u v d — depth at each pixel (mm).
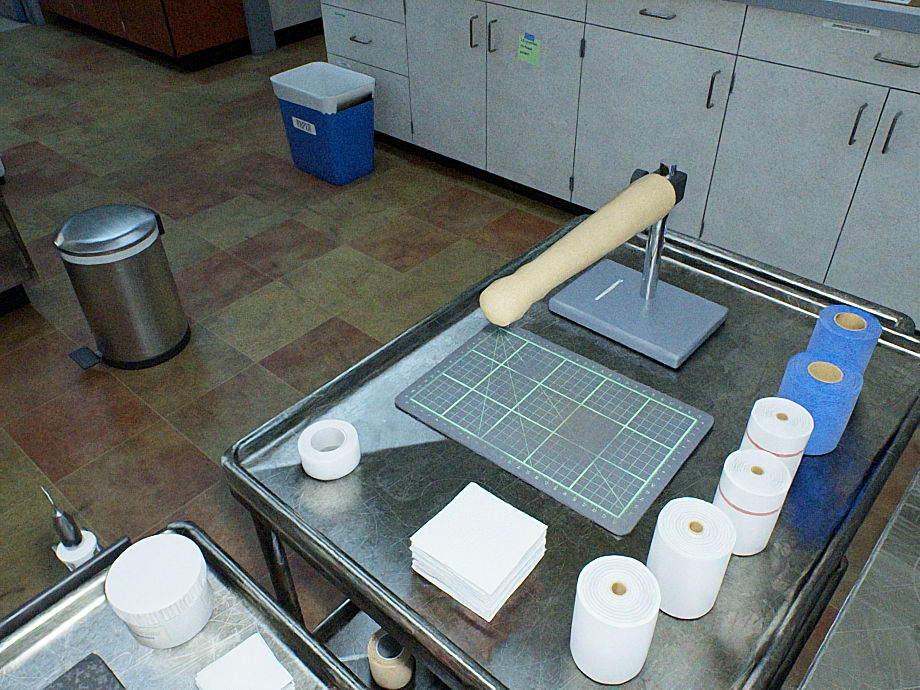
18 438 1967
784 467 585
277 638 605
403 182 3075
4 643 586
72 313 2403
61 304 2443
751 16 1977
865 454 694
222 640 605
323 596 1581
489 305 615
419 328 830
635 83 2300
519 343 828
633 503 651
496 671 539
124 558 600
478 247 2665
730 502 585
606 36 2289
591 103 2441
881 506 1734
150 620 569
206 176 3158
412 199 2958
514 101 2653
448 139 2971
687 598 550
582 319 847
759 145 2130
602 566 518
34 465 1891
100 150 3388
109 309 2042
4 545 1701
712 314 838
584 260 674
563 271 657
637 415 736
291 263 2609
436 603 583
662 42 2177
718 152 2225
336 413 752
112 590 578
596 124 2467
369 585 575
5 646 586
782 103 2031
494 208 2886
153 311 2102
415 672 911
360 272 2554
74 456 1912
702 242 995
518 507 655
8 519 1758
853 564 1614
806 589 563
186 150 3368
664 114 2284
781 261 2257
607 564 519
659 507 651
